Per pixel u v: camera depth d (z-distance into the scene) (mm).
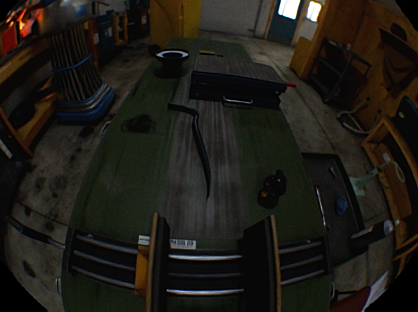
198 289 238
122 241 307
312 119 1696
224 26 4243
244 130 609
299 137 1448
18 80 909
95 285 214
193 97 708
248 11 3814
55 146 1053
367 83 1656
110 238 308
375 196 1032
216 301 238
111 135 522
